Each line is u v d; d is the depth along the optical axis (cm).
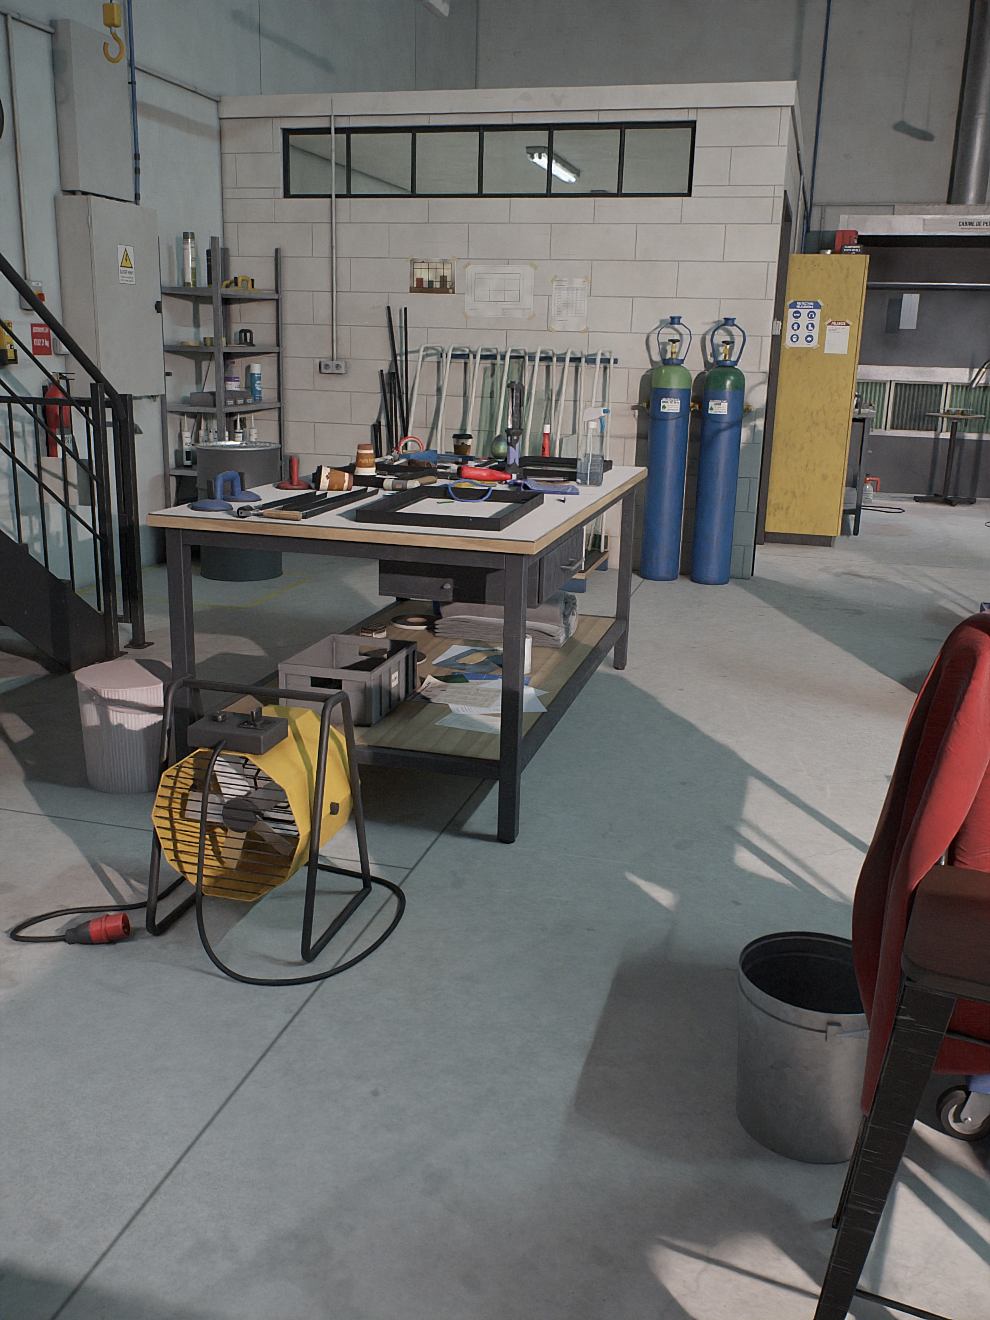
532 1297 169.7
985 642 153.1
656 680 484.2
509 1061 225.1
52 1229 179.9
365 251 713.2
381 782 364.6
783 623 591.3
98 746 346.6
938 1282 174.5
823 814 349.3
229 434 765.1
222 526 317.5
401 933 272.4
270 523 313.9
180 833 267.6
